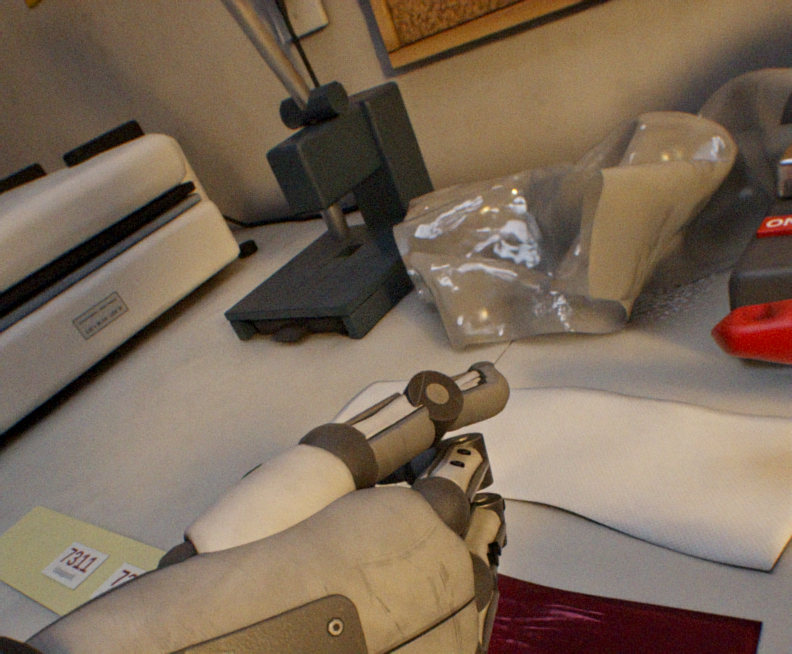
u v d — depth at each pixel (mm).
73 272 672
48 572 426
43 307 651
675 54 546
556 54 596
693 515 265
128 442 541
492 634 260
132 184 692
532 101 636
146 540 414
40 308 650
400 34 649
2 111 1138
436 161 739
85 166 699
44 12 916
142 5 814
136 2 816
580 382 366
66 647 97
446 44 625
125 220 704
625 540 271
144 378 644
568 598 259
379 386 444
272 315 562
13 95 1088
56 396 707
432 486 135
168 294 738
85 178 661
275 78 781
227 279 801
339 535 118
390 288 536
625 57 567
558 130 641
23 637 384
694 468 285
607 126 614
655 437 306
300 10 691
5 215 620
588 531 282
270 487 122
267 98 807
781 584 231
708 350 345
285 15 688
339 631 111
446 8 608
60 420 644
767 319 221
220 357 608
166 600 103
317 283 567
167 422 541
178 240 738
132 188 692
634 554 264
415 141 606
